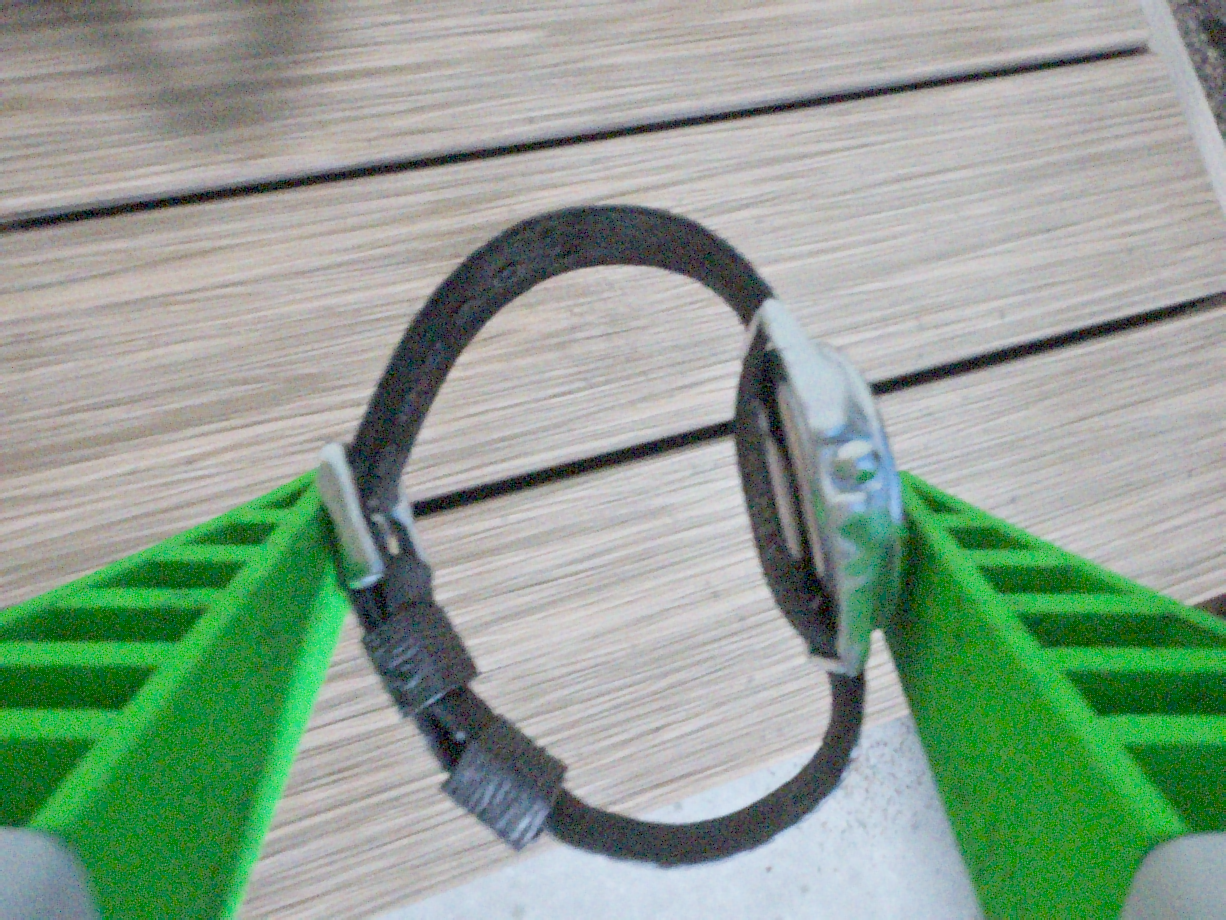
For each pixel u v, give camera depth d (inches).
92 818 2.53
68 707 3.24
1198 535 13.44
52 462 9.96
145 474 10.16
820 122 13.22
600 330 11.79
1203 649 3.29
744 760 11.17
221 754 3.36
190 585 3.96
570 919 30.84
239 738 3.52
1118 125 14.57
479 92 12.02
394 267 11.29
